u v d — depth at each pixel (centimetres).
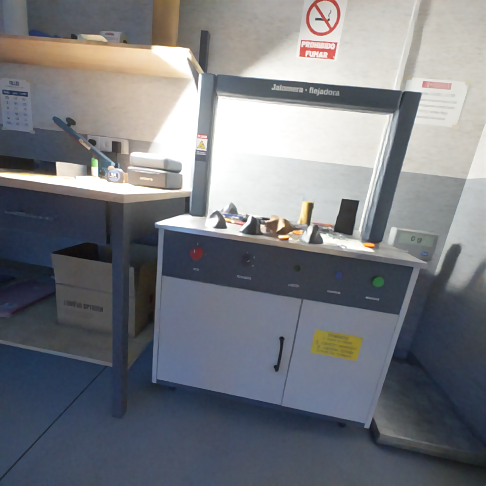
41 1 138.4
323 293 86.1
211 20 130.0
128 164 152.9
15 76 149.6
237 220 113.5
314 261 84.0
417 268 80.2
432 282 145.3
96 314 112.1
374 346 88.1
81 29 139.0
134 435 92.2
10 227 83.3
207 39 127.6
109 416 98.0
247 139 140.9
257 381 97.6
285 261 85.2
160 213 113.0
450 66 121.4
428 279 145.6
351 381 92.4
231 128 140.7
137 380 116.5
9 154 161.5
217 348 96.6
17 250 177.4
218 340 95.7
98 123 149.6
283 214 147.8
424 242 127.5
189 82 138.0
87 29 138.6
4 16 121.5
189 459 86.7
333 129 134.2
